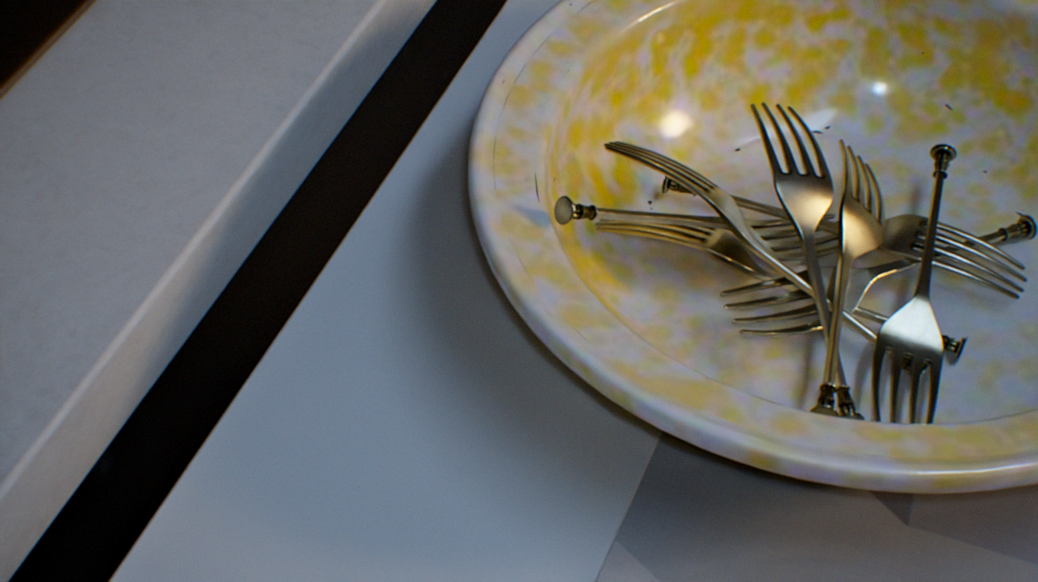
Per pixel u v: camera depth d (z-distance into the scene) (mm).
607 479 590
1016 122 687
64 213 638
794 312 614
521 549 570
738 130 707
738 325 635
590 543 571
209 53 706
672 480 586
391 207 689
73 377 580
